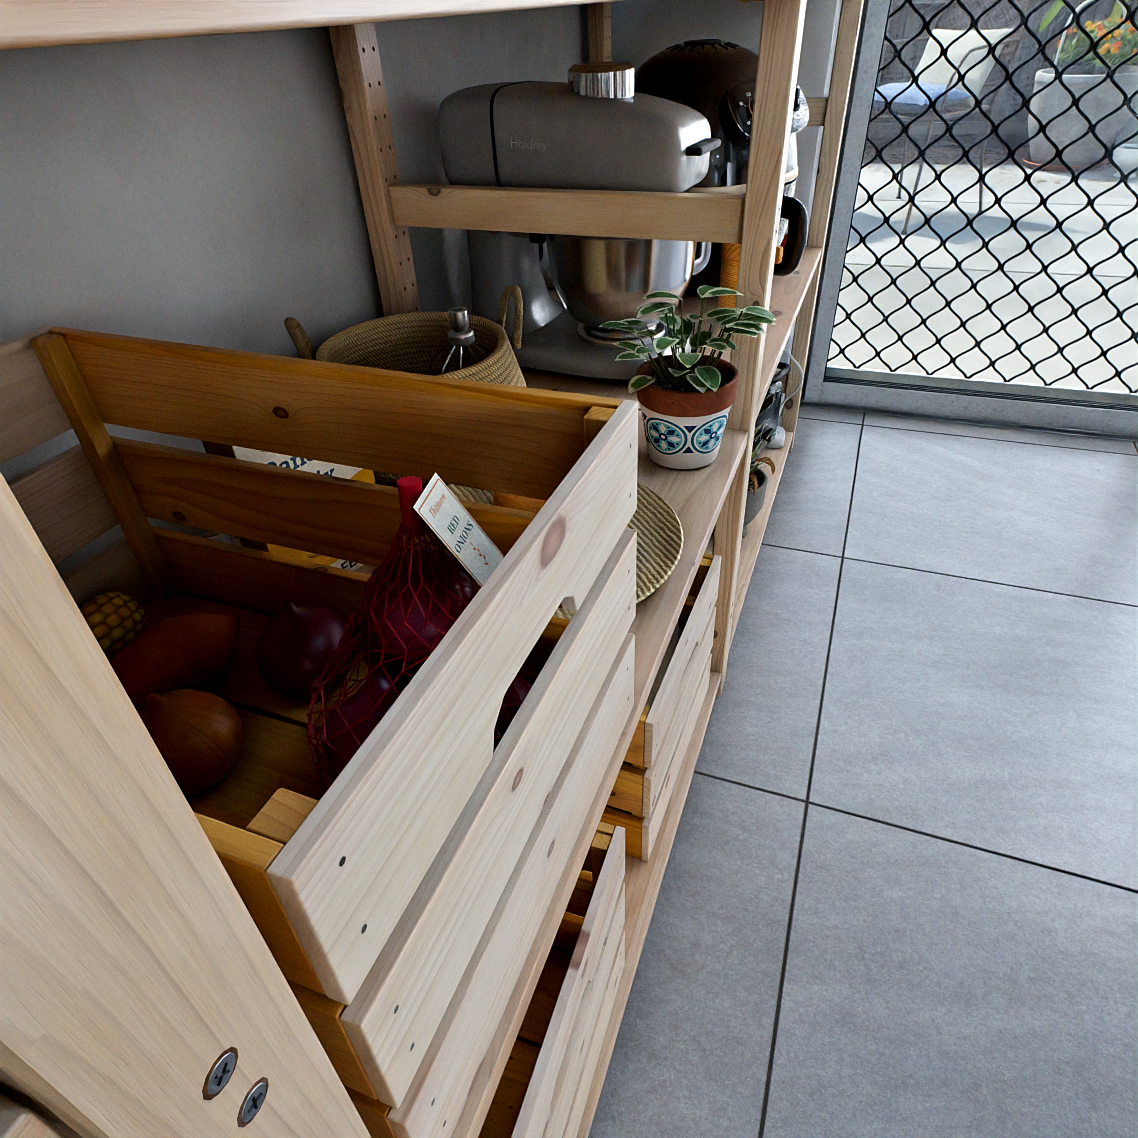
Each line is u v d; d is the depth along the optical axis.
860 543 1.532
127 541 0.659
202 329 0.764
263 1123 0.191
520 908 0.400
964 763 1.095
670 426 0.819
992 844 0.992
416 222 0.939
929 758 1.104
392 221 0.947
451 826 0.293
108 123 0.639
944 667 1.248
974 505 1.625
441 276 1.168
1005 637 1.299
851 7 1.330
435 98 1.071
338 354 0.893
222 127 0.745
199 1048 0.163
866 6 1.570
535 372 1.102
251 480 0.577
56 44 0.103
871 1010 0.839
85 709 0.121
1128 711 1.161
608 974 0.732
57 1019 0.127
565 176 0.954
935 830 1.011
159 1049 0.151
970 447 1.825
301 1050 0.202
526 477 0.479
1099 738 1.122
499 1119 0.718
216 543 0.648
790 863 0.980
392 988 0.271
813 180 1.675
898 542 1.530
